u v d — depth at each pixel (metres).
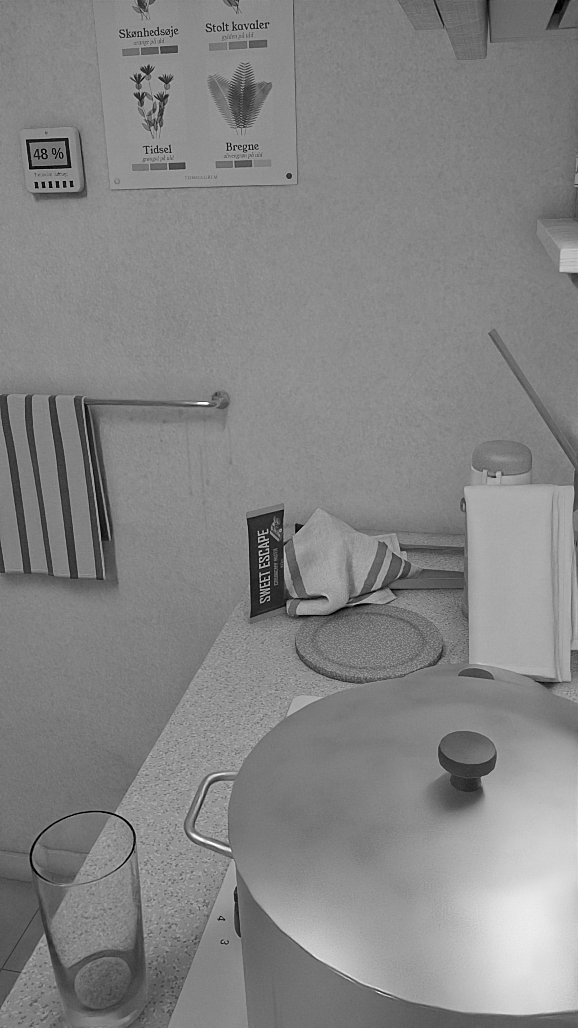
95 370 1.496
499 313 1.321
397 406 1.406
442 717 0.585
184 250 1.389
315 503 1.497
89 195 1.390
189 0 1.255
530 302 1.306
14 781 1.881
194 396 1.474
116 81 1.316
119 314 1.451
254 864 0.483
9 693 1.795
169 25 1.273
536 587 1.032
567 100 1.201
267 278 1.377
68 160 1.357
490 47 1.198
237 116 1.298
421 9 0.505
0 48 1.338
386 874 0.458
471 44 0.659
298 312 1.386
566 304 1.296
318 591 1.184
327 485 1.481
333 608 1.173
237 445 1.490
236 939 0.696
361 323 1.371
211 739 0.953
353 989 0.422
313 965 0.436
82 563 1.590
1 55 1.341
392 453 1.436
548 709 0.601
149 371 1.476
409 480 1.446
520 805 0.502
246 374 1.441
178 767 0.910
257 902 0.460
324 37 1.237
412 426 1.412
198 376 1.460
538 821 0.489
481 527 1.059
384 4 1.206
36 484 1.553
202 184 1.344
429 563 1.358
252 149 1.310
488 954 0.418
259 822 0.510
